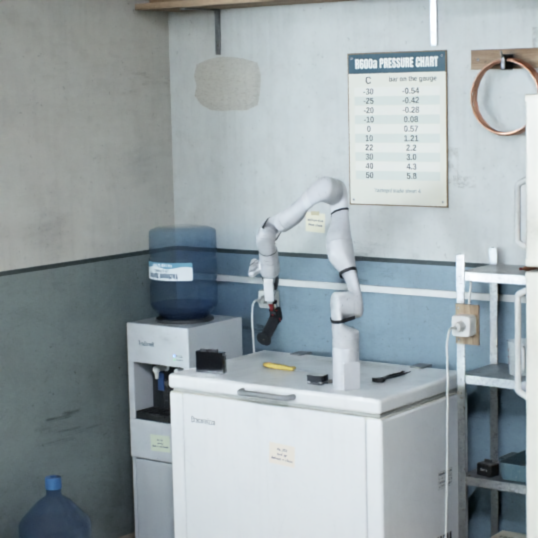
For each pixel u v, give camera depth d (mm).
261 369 5526
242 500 5350
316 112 5791
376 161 5644
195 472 5469
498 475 5262
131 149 6048
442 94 5443
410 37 5504
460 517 5287
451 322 5534
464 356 5204
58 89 5702
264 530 5304
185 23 6131
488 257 5411
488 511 5529
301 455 5168
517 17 5237
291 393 5157
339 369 5110
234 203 6083
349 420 5030
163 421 5852
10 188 5533
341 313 5077
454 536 5390
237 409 5317
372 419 4978
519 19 5233
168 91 6209
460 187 5448
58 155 5721
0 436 5561
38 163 5640
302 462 5169
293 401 5157
